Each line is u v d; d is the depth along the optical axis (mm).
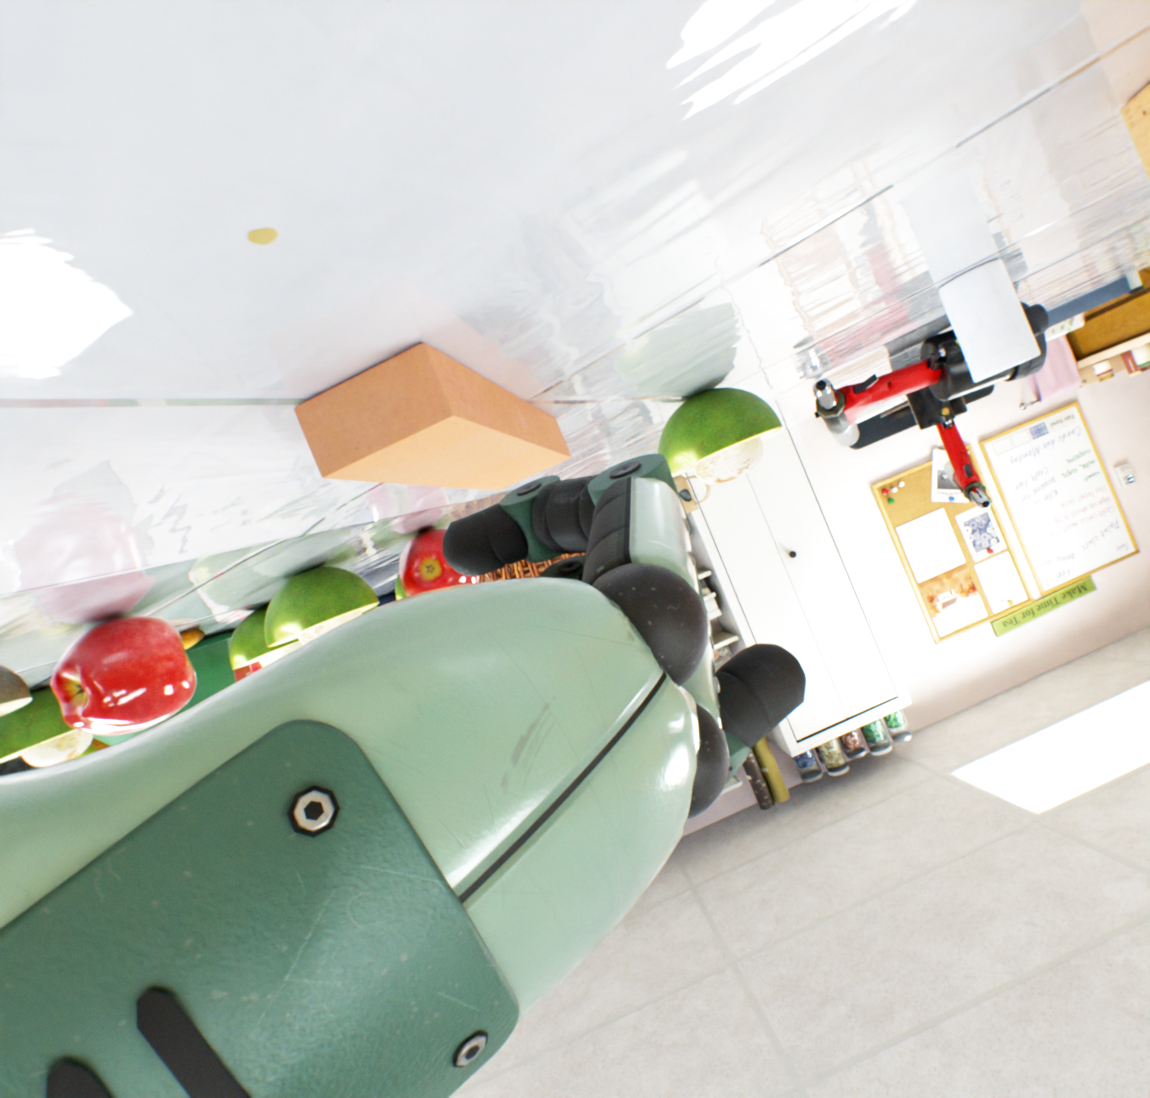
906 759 3435
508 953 58
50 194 110
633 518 92
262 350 190
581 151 159
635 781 66
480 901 55
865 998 2072
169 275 142
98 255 128
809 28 149
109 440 206
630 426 583
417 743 55
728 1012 2244
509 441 303
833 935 2400
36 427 181
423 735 56
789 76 164
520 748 59
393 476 278
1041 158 312
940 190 297
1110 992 1770
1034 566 3755
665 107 156
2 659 462
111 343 157
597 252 216
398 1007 51
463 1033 56
